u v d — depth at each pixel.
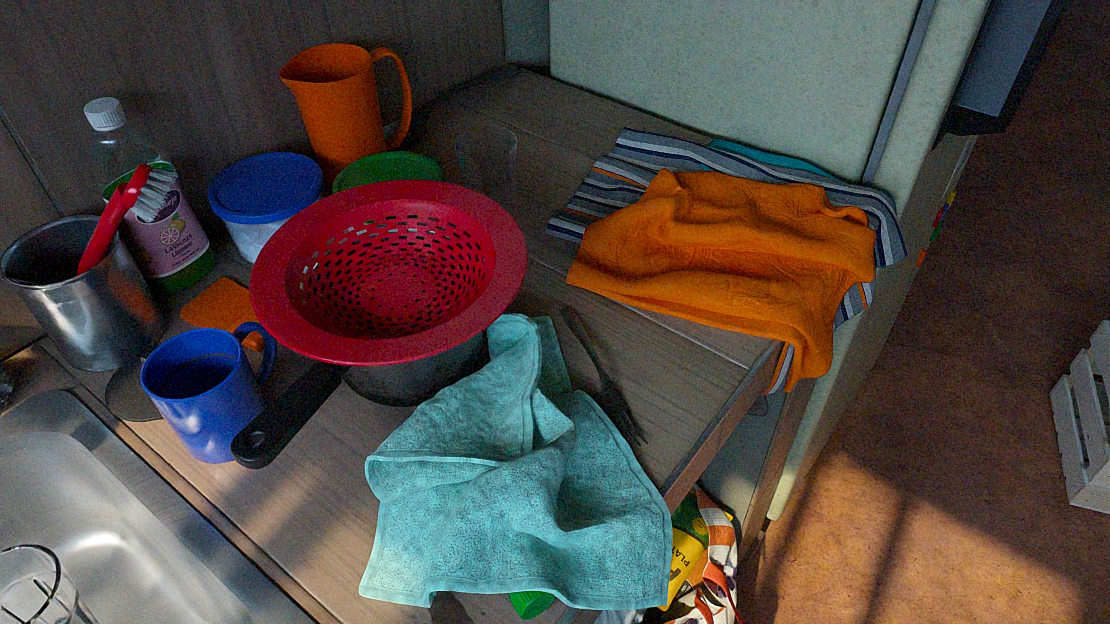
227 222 0.839
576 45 1.126
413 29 1.001
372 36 0.950
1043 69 2.997
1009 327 1.997
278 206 0.799
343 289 0.724
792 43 0.913
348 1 0.898
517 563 0.546
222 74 0.807
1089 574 1.511
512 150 1.008
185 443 0.642
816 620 1.451
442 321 0.635
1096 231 2.276
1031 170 2.505
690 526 1.191
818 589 1.495
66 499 0.746
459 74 1.112
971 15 0.776
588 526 0.588
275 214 0.787
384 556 0.590
